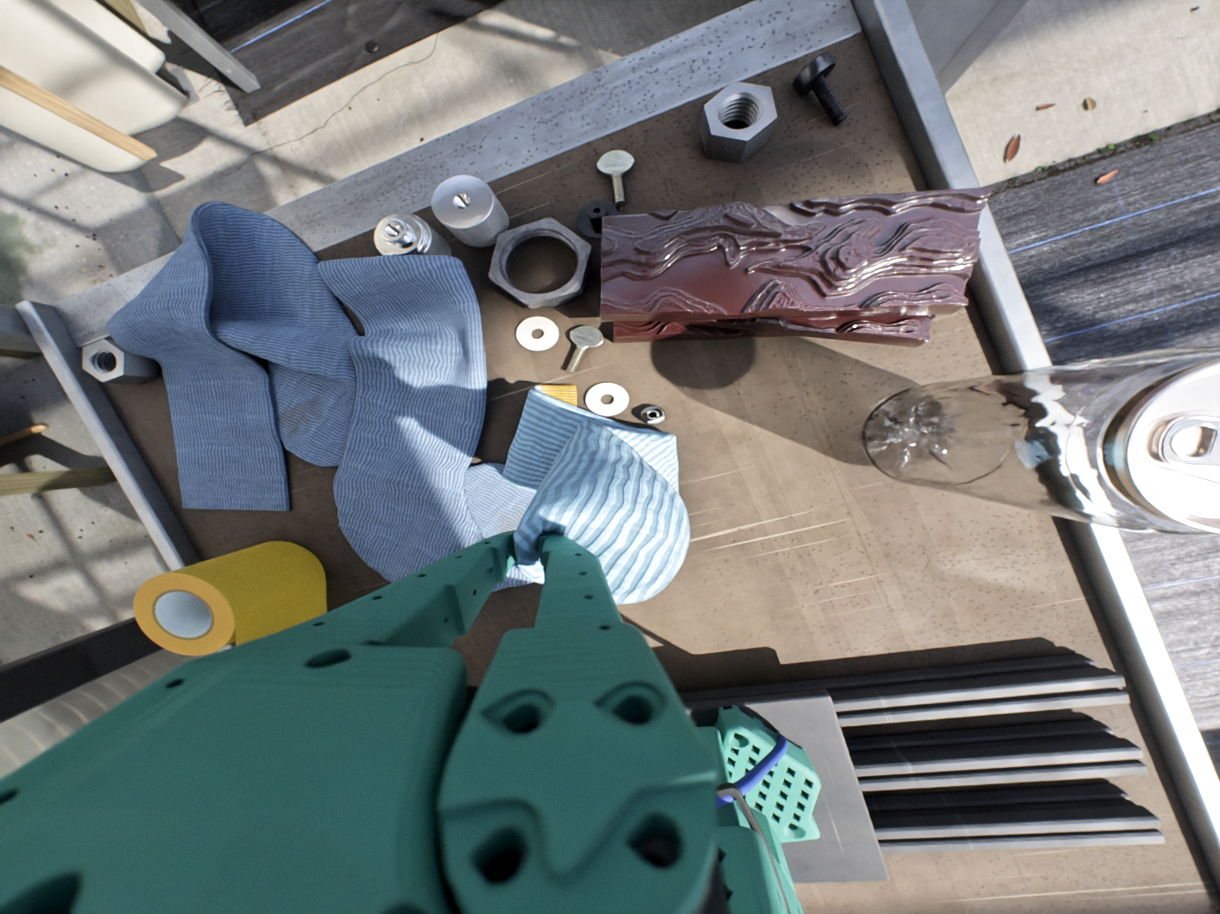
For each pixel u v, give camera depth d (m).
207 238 0.222
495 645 0.245
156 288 0.214
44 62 0.655
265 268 0.226
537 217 0.208
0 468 1.161
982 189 0.146
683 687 0.233
